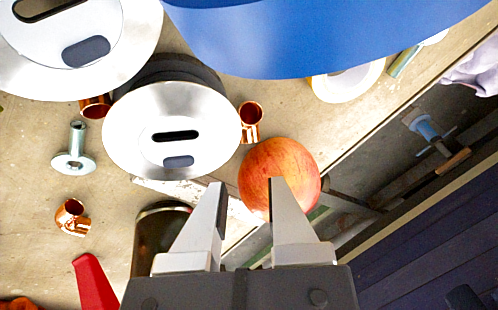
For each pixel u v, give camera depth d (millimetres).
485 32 241
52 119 209
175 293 119
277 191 169
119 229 321
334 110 266
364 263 1083
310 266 120
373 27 72
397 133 1570
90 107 190
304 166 234
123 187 275
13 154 222
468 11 74
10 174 235
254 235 2028
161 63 177
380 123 293
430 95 1415
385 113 284
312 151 300
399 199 2137
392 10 69
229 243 402
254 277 119
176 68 182
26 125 208
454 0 70
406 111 1213
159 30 143
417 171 1659
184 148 188
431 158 1623
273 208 160
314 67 82
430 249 869
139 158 186
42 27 113
